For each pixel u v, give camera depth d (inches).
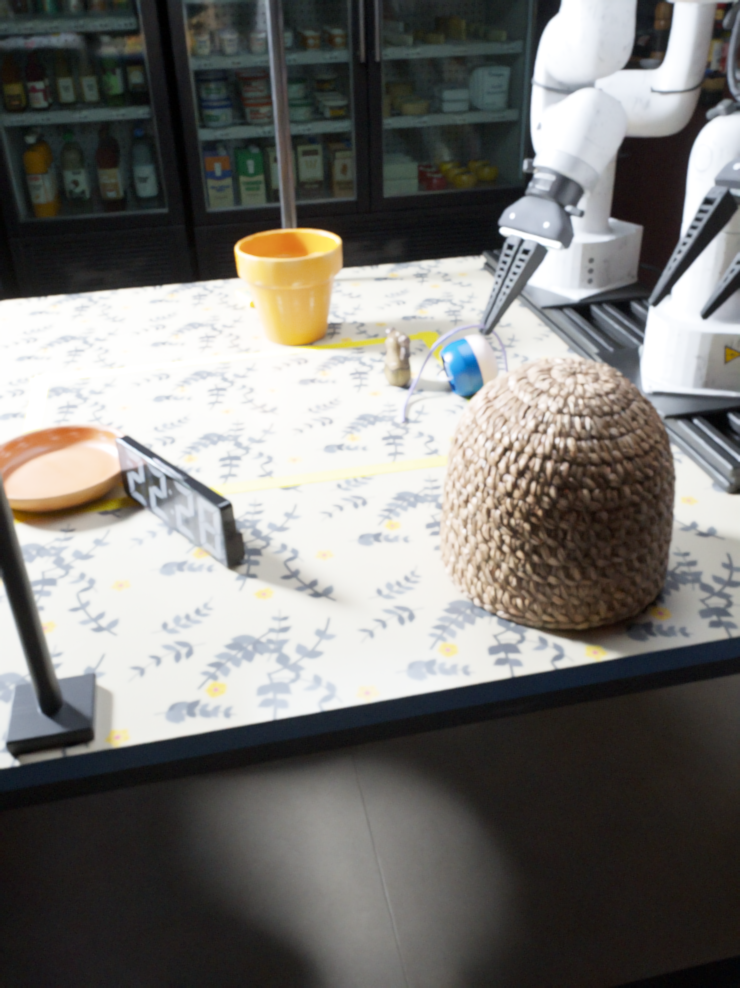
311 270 46.08
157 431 40.93
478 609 29.53
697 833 57.20
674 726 64.91
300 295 46.98
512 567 27.84
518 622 28.75
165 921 53.03
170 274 132.88
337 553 32.43
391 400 43.02
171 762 26.17
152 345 49.73
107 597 30.61
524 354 47.28
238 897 54.23
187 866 56.15
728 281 28.99
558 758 62.69
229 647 28.27
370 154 127.36
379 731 27.38
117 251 129.56
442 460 37.94
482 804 59.55
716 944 50.93
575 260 49.80
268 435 40.31
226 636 28.72
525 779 61.21
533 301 50.19
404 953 50.97
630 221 113.89
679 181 101.38
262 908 53.57
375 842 57.27
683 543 32.38
